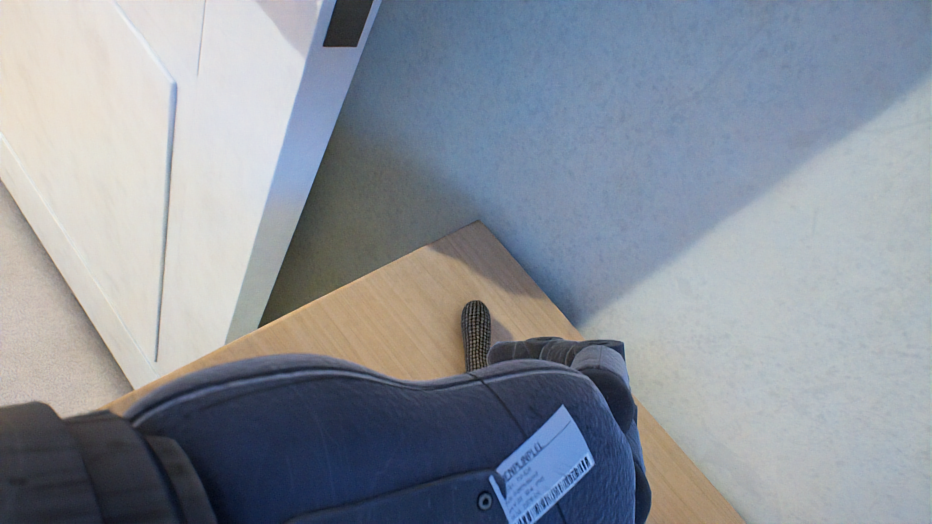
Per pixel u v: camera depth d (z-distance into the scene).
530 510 0.089
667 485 0.367
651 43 0.320
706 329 0.372
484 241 0.421
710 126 0.318
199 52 0.346
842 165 0.284
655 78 0.327
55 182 0.761
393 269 0.351
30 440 0.053
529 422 0.093
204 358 0.252
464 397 0.092
